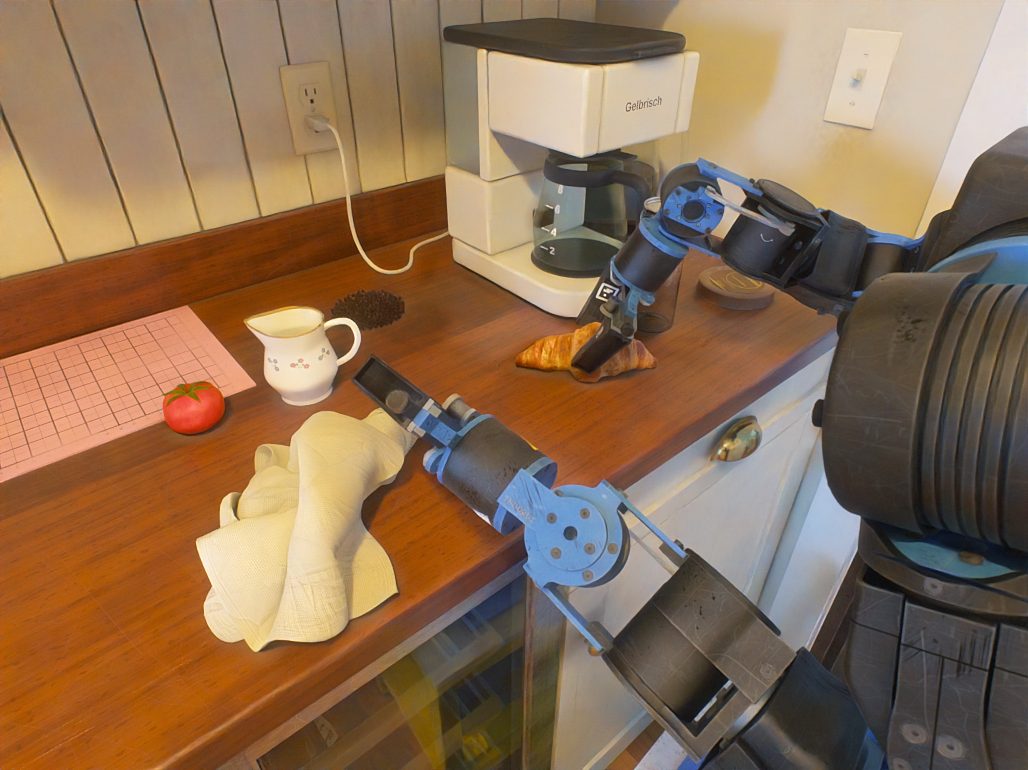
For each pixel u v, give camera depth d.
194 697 0.418
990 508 0.214
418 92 0.958
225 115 0.801
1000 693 0.234
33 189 0.711
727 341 0.788
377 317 0.815
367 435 0.518
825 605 1.203
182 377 0.717
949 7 0.739
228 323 0.823
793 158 0.944
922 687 0.246
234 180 0.843
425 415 0.364
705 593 0.326
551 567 0.355
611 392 0.699
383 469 0.534
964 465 0.214
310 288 0.906
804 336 0.798
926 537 0.264
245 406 0.677
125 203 0.773
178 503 0.561
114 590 0.486
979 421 0.208
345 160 0.846
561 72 0.662
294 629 0.424
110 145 0.737
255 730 0.420
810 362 0.806
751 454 0.891
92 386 0.702
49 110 0.688
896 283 0.247
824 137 0.900
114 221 0.774
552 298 0.815
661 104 0.730
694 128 1.053
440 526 0.539
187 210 0.822
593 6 1.112
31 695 0.419
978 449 0.209
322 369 0.660
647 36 0.712
